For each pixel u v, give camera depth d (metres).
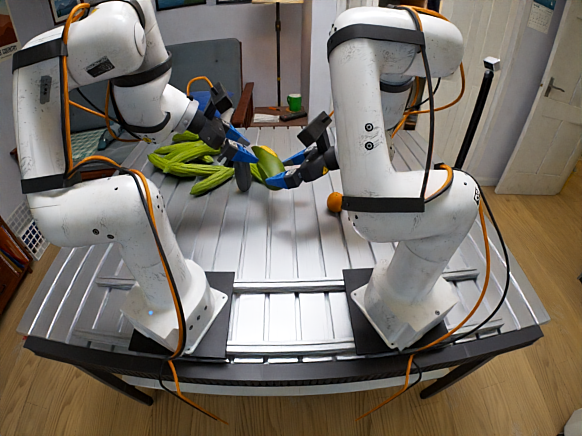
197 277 0.428
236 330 0.466
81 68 0.228
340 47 0.250
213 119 0.558
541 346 1.035
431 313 0.377
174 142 1.018
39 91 0.221
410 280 0.366
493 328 0.438
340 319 0.483
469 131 0.695
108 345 0.421
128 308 0.378
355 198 0.269
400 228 0.267
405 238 0.282
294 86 2.237
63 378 0.930
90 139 1.717
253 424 0.896
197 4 1.691
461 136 1.848
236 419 0.908
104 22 0.212
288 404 0.960
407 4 1.611
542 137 1.642
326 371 0.413
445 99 1.651
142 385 0.787
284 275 0.558
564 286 1.292
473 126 0.678
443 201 0.265
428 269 0.340
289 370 0.415
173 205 0.724
